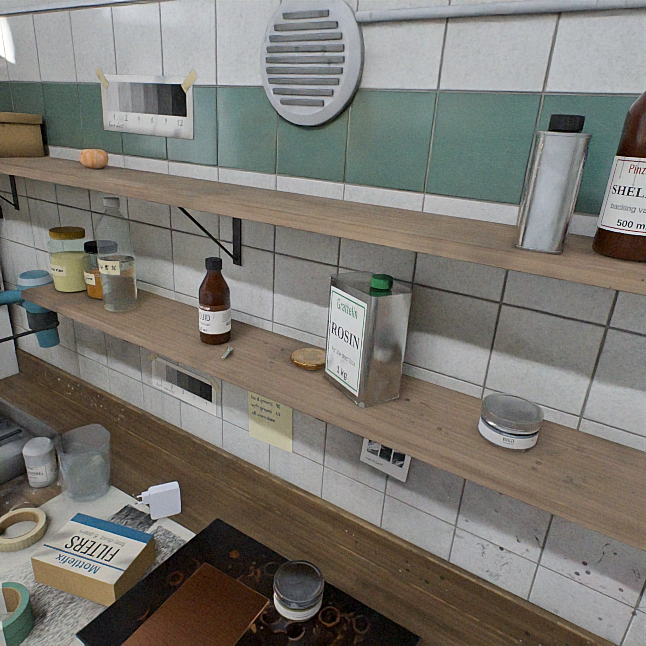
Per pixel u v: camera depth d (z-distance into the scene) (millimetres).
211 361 931
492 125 733
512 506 889
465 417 802
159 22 1017
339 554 1107
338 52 806
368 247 901
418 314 884
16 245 1578
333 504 1125
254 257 1054
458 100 749
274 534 1150
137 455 1385
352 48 795
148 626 812
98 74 1152
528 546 894
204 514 1194
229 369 906
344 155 876
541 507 641
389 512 1049
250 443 1230
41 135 1306
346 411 796
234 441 1261
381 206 852
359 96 831
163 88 1057
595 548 828
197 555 953
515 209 748
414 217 762
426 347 893
